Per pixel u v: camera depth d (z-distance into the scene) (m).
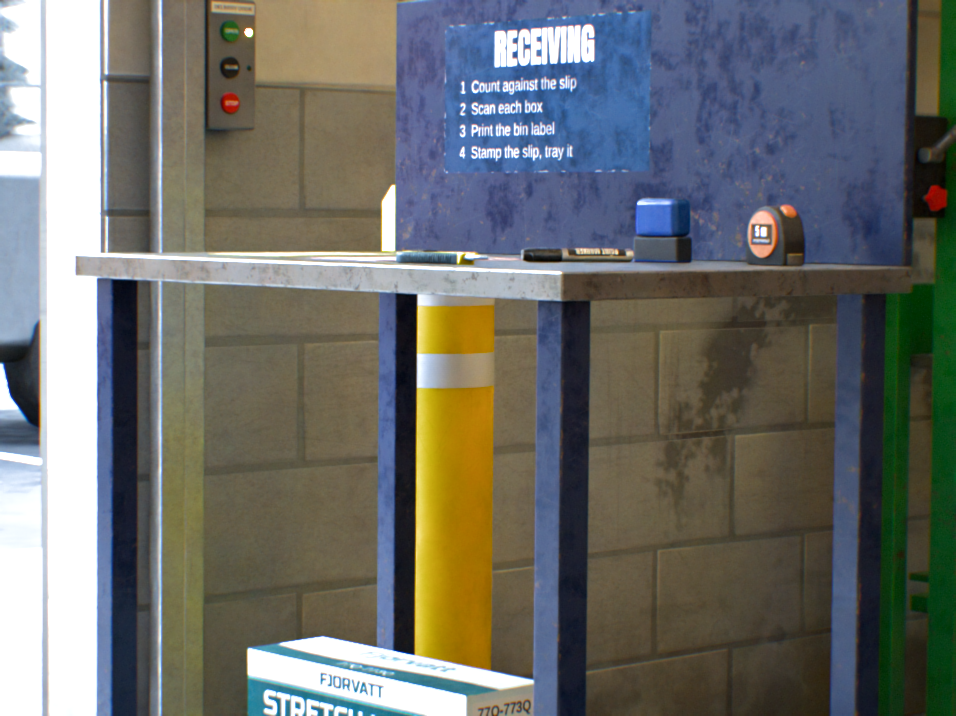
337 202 4.026
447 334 3.576
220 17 3.788
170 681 3.742
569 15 3.188
